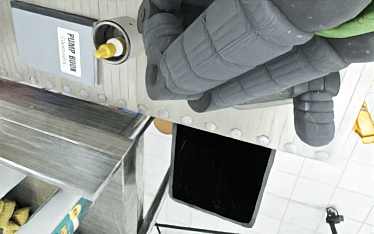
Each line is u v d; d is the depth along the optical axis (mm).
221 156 709
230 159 700
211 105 68
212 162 684
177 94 58
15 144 305
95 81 355
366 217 1161
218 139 788
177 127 490
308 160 1151
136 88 340
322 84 79
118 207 342
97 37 282
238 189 602
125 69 335
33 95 544
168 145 1414
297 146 291
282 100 237
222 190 596
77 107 512
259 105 247
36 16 338
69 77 361
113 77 348
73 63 348
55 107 504
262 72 51
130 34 268
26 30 354
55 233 264
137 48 286
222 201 566
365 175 1085
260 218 1386
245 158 707
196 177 627
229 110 304
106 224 369
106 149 312
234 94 59
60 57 352
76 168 277
